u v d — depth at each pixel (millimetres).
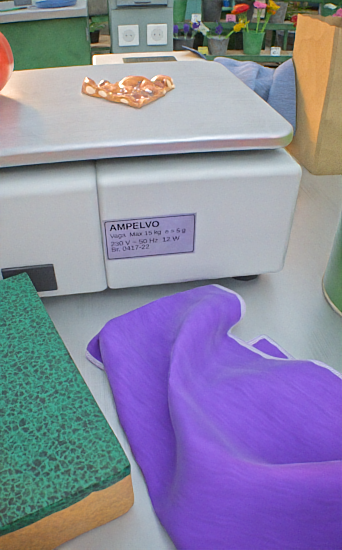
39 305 249
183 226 285
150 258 297
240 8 3450
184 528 179
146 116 284
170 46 1800
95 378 266
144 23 1725
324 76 427
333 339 290
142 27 1734
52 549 184
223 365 265
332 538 171
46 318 241
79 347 286
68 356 220
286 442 219
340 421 221
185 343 250
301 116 494
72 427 187
